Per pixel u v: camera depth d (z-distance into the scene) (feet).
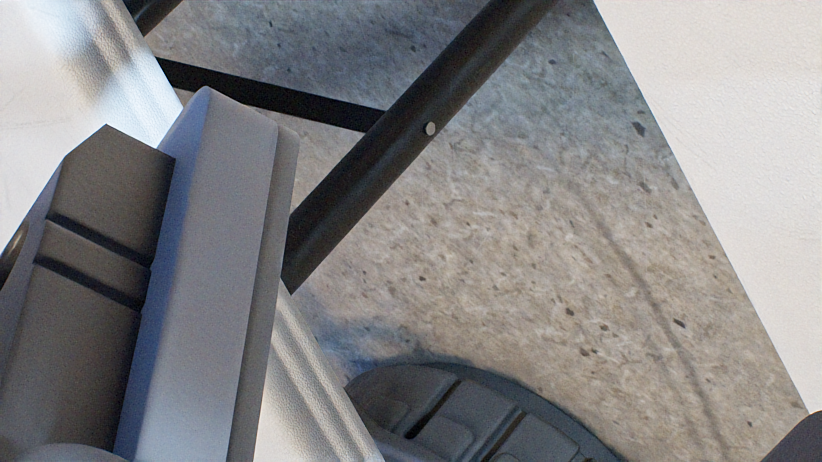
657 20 2.467
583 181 6.383
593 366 6.987
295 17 6.689
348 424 3.800
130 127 3.416
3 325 0.441
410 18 6.357
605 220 6.444
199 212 0.458
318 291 7.692
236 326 0.440
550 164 6.422
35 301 0.434
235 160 0.476
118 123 3.400
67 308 0.438
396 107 4.437
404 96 4.459
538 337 7.063
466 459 7.009
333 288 7.619
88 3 3.340
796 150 2.474
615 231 6.451
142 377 0.424
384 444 7.006
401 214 7.061
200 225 0.455
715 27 2.420
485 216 6.791
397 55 6.511
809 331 2.674
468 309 7.198
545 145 6.376
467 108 6.480
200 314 0.437
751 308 6.311
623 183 6.279
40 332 0.429
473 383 7.205
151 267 0.461
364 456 3.835
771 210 2.567
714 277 6.318
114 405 0.427
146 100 3.433
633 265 6.508
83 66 3.344
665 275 6.448
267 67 6.958
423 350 7.537
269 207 0.471
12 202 3.710
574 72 6.081
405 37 6.430
